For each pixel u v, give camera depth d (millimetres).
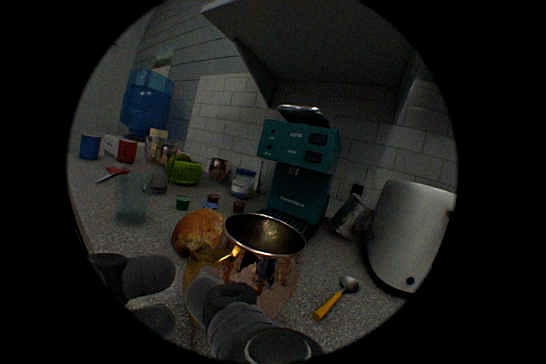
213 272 148
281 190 437
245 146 814
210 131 932
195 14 1099
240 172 582
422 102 480
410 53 331
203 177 788
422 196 234
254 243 220
